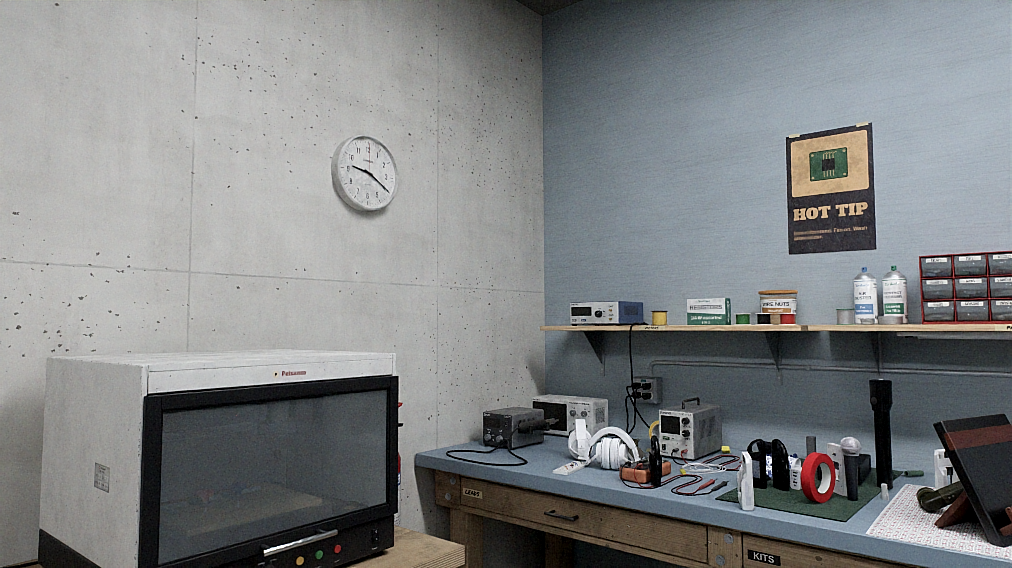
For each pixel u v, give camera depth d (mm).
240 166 1905
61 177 1555
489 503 2182
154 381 1112
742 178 2453
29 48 1518
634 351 2709
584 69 2943
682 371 2568
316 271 2086
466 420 2583
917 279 2073
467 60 2692
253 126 1942
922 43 2097
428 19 2529
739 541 1644
